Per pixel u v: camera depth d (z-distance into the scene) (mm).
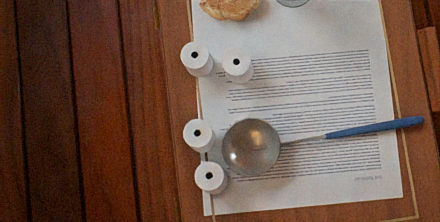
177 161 1367
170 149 1847
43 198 1821
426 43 1419
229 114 1384
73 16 1916
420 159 1369
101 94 1875
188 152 1370
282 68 1403
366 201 1353
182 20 1421
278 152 1346
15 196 1822
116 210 1816
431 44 1413
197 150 1349
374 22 1422
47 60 1892
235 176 1361
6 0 1924
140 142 1850
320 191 1356
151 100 1872
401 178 1362
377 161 1368
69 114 1864
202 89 1394
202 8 1404
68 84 1879
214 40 1413
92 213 1814
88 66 1889
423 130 1380
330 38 1415
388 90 1395
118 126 1858
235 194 1354
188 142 1315
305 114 1385
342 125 1381
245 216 1346
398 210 1350
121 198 1822
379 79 1399
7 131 1854
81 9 1920
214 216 1346
